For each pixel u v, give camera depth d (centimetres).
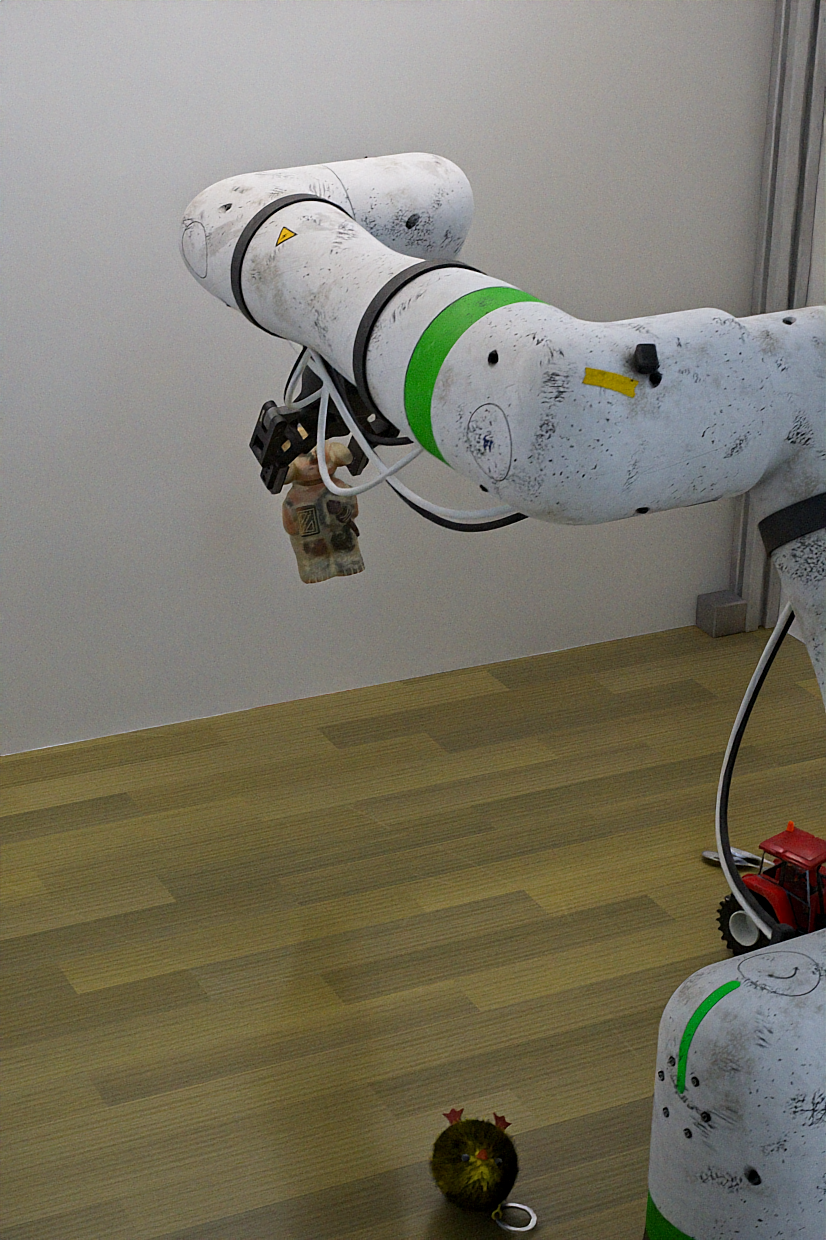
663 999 185.2
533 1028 181.0
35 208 203.3
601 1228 159.1
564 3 219.0
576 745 225.7
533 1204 161.3
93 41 200.2
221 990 184.9
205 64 205.5
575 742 226.3
